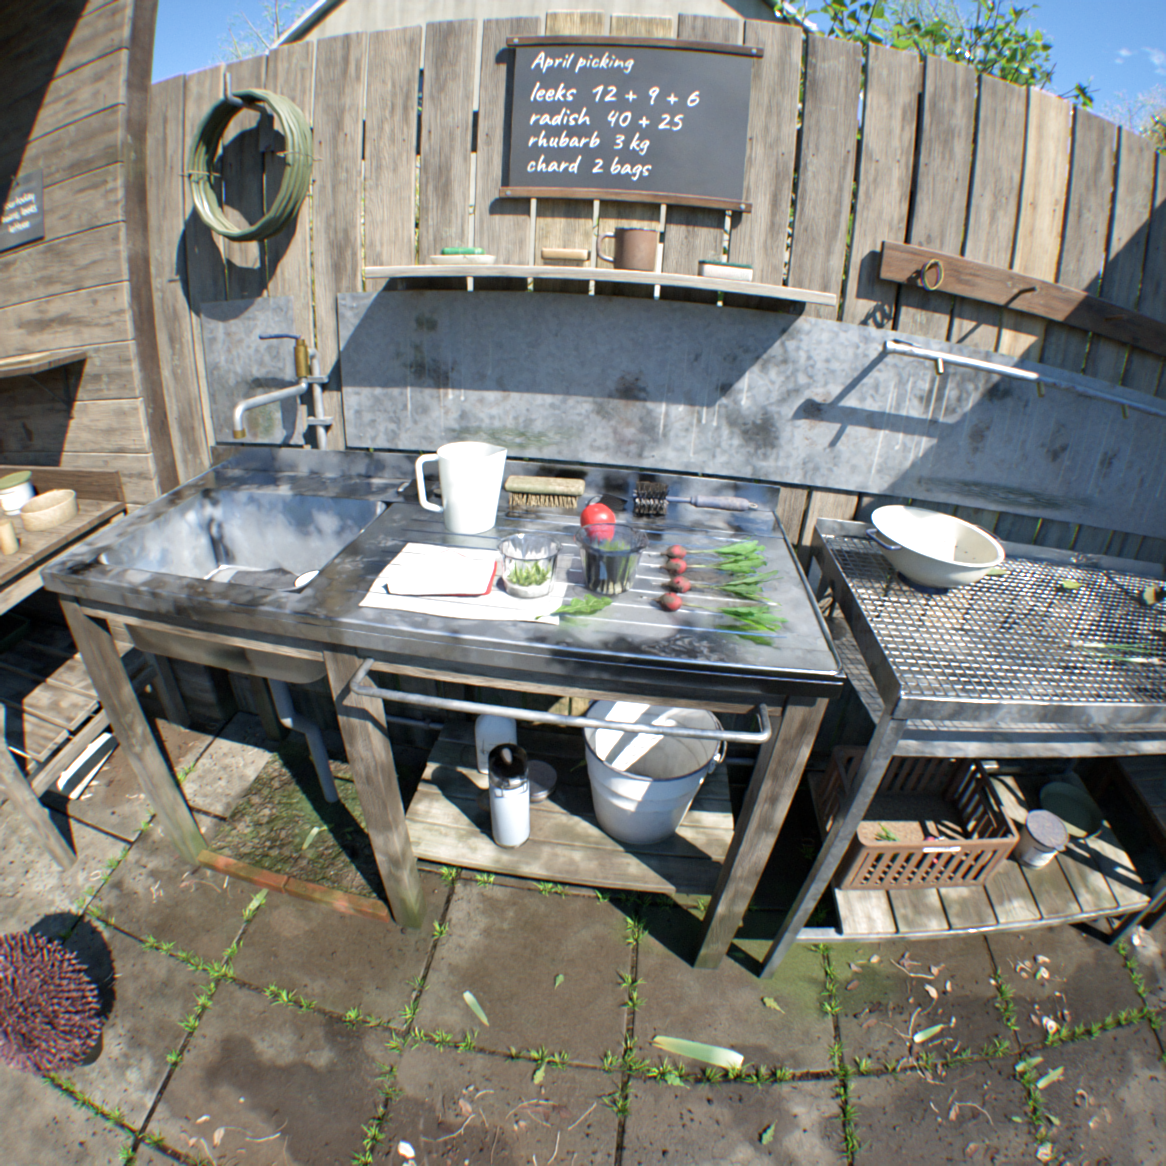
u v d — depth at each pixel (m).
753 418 1.224
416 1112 0.851
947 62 0.833
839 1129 0.820
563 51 0.919
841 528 1.259
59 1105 0.631
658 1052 1.002
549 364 1.222
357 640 0.822
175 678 1.687
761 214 1.043
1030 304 1.006
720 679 0.781
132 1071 0.768
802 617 0.894
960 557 1.092
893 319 1.147
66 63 0.852
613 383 1.226
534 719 0.780
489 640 0.794
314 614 0.815
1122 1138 0.613
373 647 0.824
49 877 1.114
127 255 1.113
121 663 1.038
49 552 1.131
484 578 0.894
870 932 1.048
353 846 1.392
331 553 1.280
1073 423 1.115
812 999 1.096
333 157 1.059
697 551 1.049
